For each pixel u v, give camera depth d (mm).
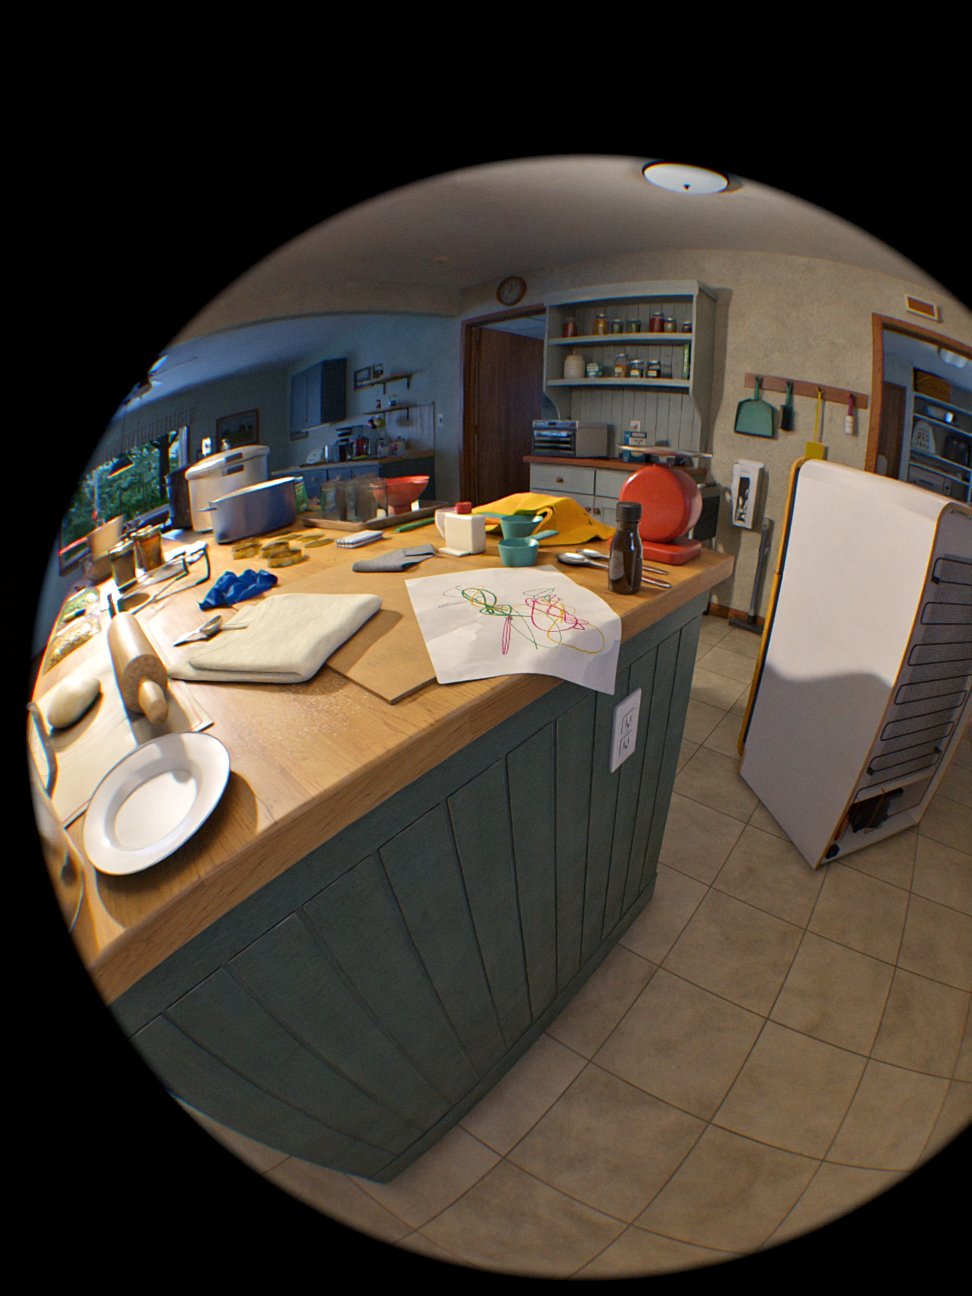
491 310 2818
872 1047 857
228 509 908
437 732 357
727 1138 722
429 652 437
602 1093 834
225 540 953
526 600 553
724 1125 751
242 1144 513
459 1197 584
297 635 432
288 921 315
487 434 3686
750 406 2282
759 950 1143
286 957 318
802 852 1418
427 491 3918
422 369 3434
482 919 569
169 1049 202
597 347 2590
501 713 415
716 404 2417
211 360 2658
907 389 3138
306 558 765
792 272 1685
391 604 542
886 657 1021
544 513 826
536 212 1439
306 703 368
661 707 835
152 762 271
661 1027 973
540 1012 891
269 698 373
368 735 336
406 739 336
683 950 1153
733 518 2611
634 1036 954
